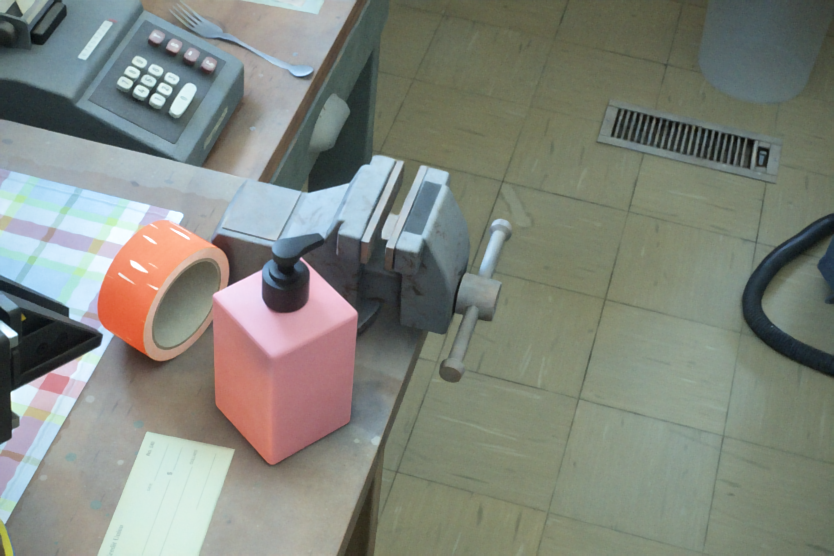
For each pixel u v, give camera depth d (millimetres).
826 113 2906
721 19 3105
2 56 1559
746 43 3051
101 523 1095
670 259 2585
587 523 2181
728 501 2226
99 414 1167
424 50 2956
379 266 1208
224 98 1627
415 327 1215
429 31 3002
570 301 2497
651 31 3056
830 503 2236
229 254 1214
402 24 3012
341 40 1833
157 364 1207
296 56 1767
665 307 2502
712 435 2314
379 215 1163
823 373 2421
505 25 3034
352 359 1121
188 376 1200
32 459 1131
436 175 1197
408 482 2212
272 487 1129
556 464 2254
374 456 1158
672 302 2512
